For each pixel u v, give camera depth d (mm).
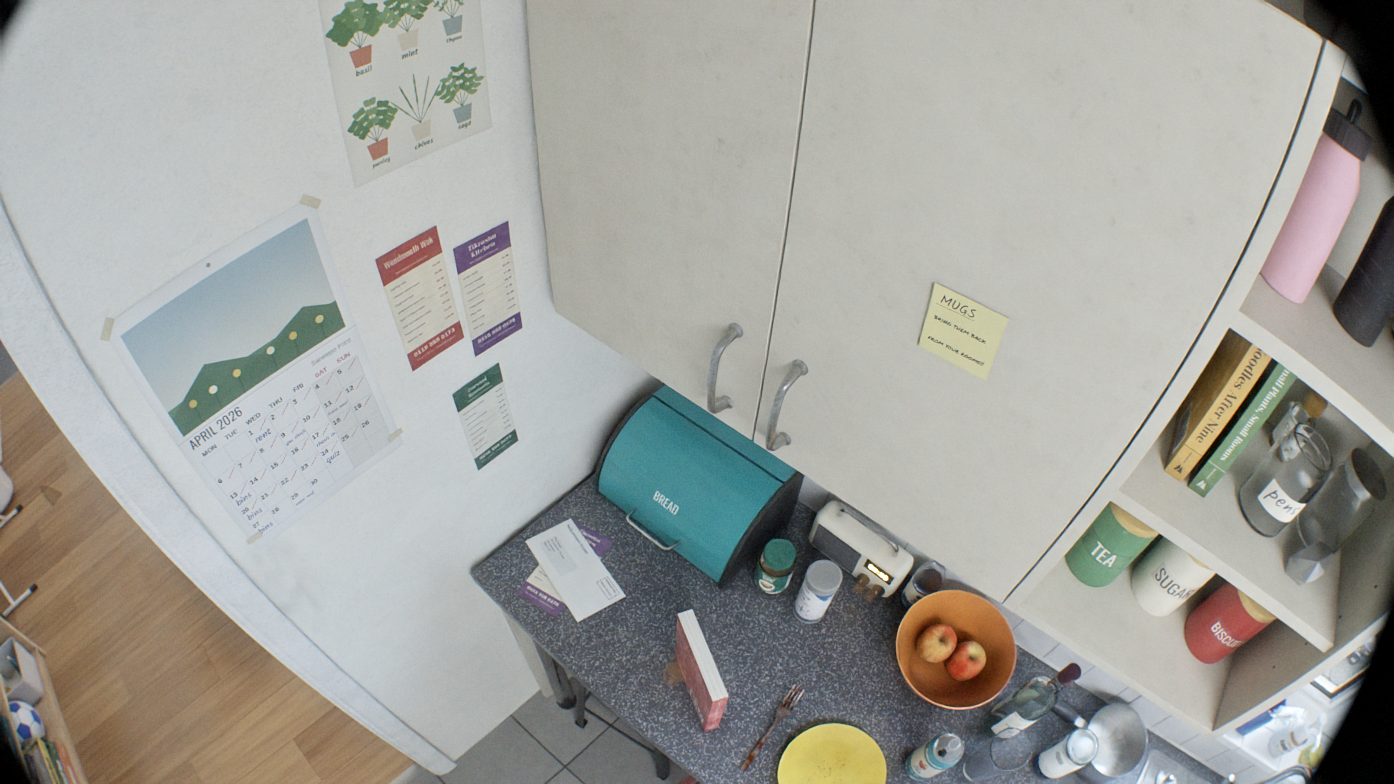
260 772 1657
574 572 1327
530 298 1088
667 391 1437
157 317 589
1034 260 492
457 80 758
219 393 705
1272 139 287
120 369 573
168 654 1897
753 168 651
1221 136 318
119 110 443
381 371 914
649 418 1397
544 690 1926
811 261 669
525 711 1942
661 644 1225
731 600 1294
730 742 1085
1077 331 494
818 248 653
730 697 1149
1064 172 431
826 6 489
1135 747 954
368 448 962
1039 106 416
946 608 1193
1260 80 272
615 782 1787
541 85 797
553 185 901
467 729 1749
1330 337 366
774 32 539
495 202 922
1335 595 423
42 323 453
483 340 1049
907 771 1009
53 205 426
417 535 1159
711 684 973
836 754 1055
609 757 1846
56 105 379
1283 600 435
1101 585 711
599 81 725
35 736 1326
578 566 1337
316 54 593
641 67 670
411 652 1327
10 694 1377
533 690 1965
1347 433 509
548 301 1126
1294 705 825
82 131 419
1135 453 502
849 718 1112
